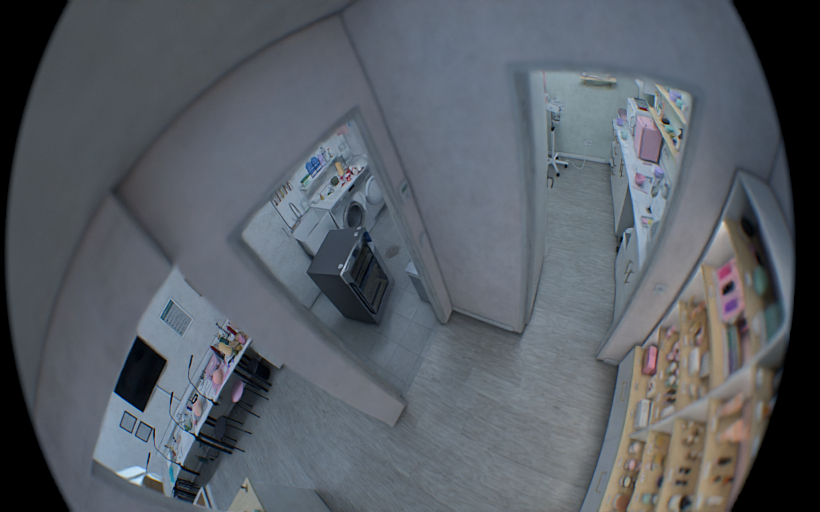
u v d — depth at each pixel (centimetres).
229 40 41.9
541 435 153.5
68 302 21.3
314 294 366.2
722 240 37.6
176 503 51.0
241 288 89.1
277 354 107.2
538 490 126.3
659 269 80.1
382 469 187.6
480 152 117.6
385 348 271.6
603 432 125.7
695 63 21.6
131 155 38.2
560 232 262.2
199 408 212.9
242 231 85.9
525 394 181.5
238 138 77.2
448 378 222.4
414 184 165.6
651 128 131.3
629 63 44.5
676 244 65.3
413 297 300.1
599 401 142.8
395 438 203.8
